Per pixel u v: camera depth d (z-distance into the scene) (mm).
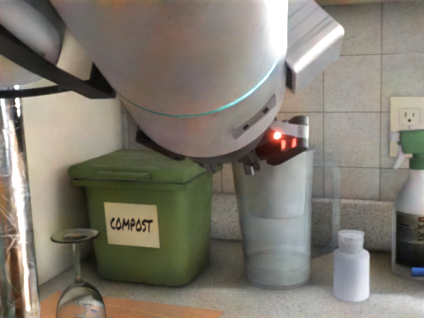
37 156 1039
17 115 380
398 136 1000
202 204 1061
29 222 394
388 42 1095
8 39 221
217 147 330
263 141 431
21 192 387
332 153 1167
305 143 434
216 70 239
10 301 394
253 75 265
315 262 1114
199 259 1071
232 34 219
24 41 231
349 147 1153
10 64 250
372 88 1119
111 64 238
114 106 1291
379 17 1093
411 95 1097
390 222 1138
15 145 380
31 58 238
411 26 1077
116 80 259
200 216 1056
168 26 198
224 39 219
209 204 1097
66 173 1125
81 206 1177
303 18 315
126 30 201
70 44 1127
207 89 253
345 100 1140
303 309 913
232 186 1252
